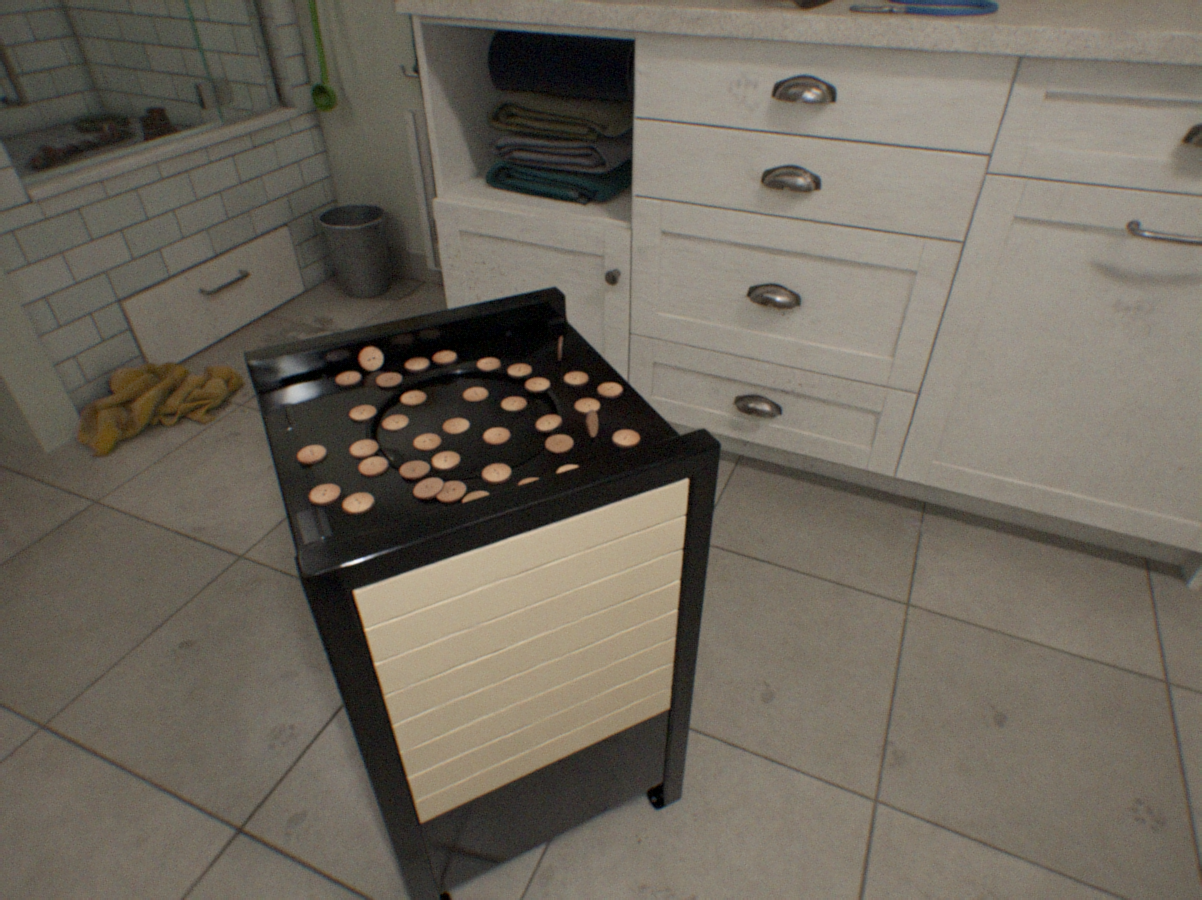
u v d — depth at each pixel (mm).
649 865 1029
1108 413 1296
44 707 1229
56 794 1114
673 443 714
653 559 769
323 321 2282
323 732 1189
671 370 1613
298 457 746
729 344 1511
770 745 1169
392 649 666
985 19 1073
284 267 2328
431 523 626
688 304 1508
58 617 1376
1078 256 1183
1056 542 1523
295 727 1196
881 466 1524
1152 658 1300
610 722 900
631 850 1045
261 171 2171
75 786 1123
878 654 1305
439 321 912
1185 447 1276
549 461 745
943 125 1152
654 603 809
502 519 639
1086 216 1143
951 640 1330
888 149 1200
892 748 1166
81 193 1740
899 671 1278
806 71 1187
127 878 1021
